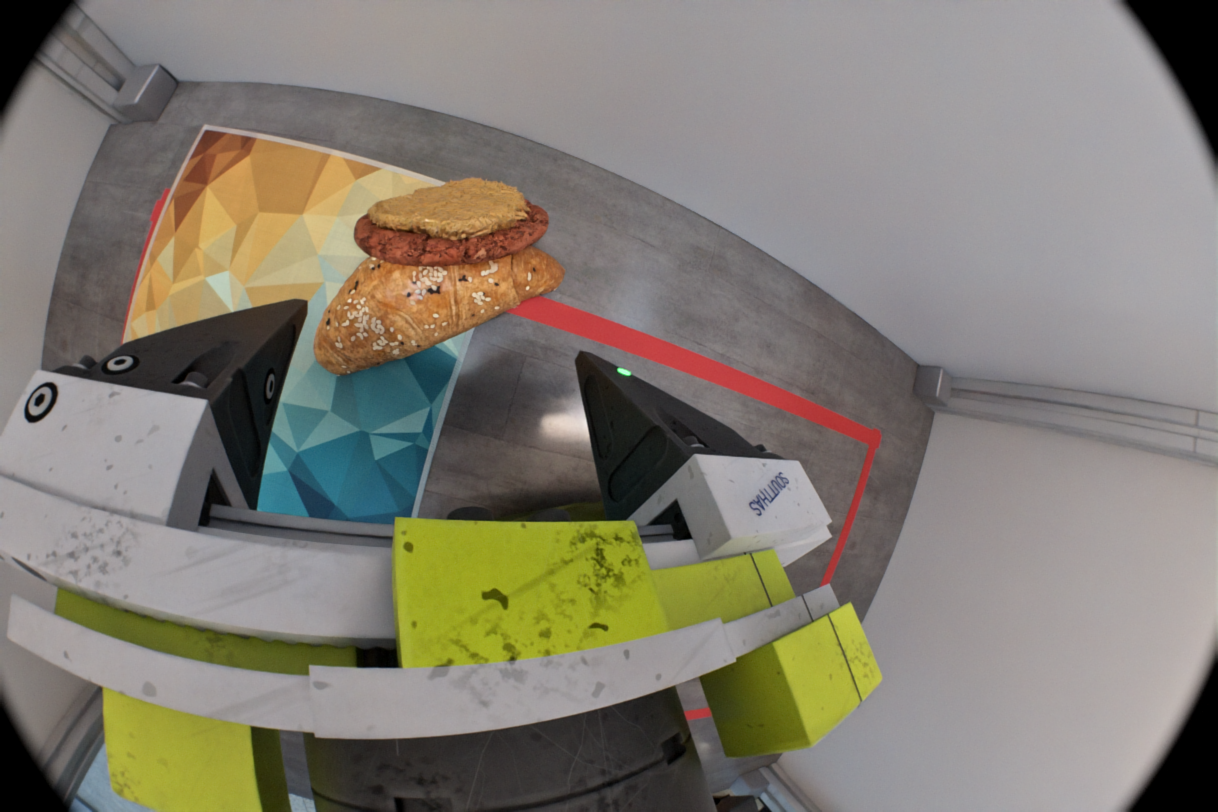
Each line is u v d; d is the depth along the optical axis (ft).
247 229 0.569
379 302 0.559
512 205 0.566
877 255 0.730
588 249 0.816
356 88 0.576
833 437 1.123
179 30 0.227
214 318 0.203
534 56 0.473
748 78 0.414
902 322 0.996
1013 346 0.737
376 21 0.381
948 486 1.216
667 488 0.293
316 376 0.668
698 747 1.169
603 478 0.371
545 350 0.816
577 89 0.544
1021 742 0.487
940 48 0.210
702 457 0.275
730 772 1.292
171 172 0.461
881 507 1.281
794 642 0.178
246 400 0.188
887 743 0.984
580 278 0.819
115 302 0.451
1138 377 0.382
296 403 0.659
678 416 0.351
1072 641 0.506
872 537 1.289
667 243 0.871
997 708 0.655
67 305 0.367
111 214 0.397
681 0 0.311
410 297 0.568
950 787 0.623
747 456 0.319
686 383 0.928
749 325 0.967
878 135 0.407
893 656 1.173
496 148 0.724
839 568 1.239
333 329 0.570
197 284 0.542
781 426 1.042
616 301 0.850
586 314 0.833
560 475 0.859
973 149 0.318
